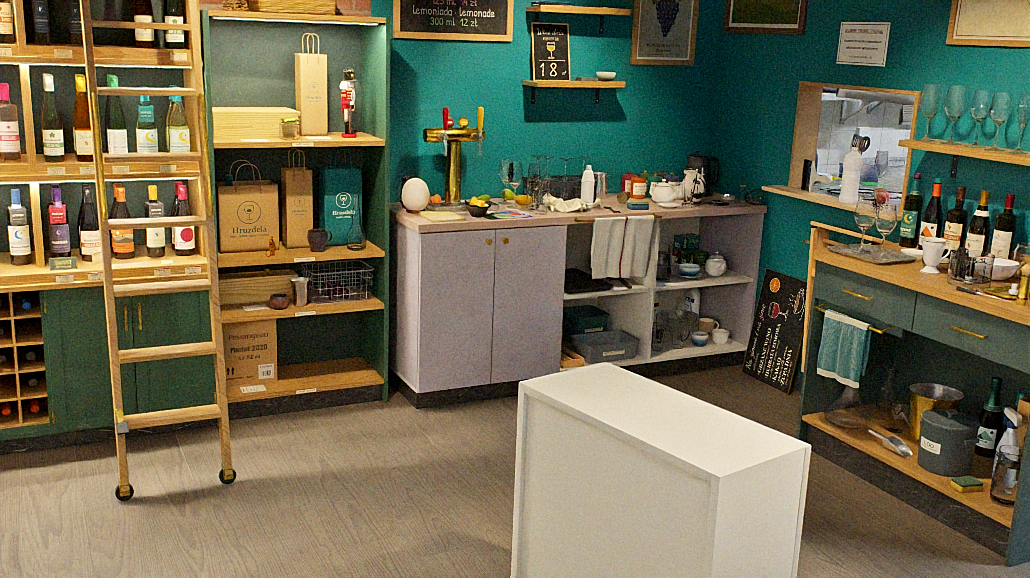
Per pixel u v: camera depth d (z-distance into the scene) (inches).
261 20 177.08
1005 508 142.52
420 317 180.05
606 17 206.72
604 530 107.99
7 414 161.20
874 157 245.77
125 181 173.59
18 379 158.85
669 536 100.20
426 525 144.07
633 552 104.74
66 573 128.97
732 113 216.99
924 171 172.35
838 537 145.36
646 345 205.27
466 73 196.36
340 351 198.23
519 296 187.89
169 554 134.14
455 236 179.26
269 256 175.27
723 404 195.33
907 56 173.87
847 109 240.10
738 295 218.01
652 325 203.90
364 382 187.02
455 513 147.89
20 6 149.92
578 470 110.23
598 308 216.82
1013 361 135.87
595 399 111.14
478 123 189.62
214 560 133.02
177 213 168.55
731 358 217.67
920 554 141.62
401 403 189.59
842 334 160.79
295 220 181.16
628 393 113.36
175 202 172.20
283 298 178.05
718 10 218.05
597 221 188.76
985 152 152.31
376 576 130.48
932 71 169.43
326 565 132.68
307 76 176.42
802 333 199.51
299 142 171.15
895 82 176.59
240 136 171.46
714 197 216.43
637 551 104.23
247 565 132.06
